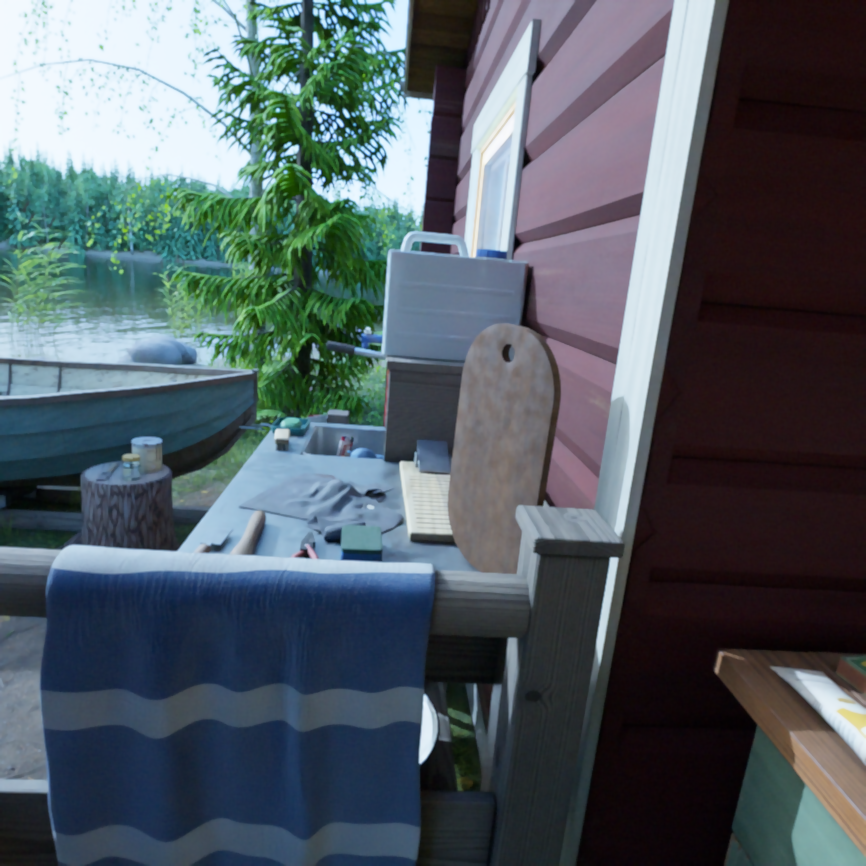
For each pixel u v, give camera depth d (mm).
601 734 891
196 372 3251
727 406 782
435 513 1195
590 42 1173
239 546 953
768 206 724
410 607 737
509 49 2102
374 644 744
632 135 929
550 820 832
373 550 982
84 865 800
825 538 836
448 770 1303
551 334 1374
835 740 640
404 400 1521
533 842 839
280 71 5720
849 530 835
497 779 865
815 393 784
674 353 759
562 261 1266
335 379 6258
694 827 943
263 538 1064
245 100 5317
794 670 753
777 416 789
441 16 3314
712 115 694
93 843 797
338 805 806
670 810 932
